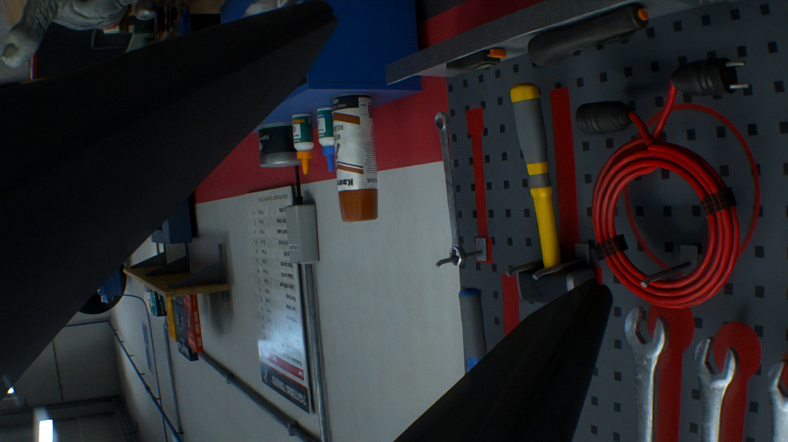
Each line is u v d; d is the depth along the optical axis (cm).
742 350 56.2
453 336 107.8
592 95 70.2
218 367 259.3
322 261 153.3
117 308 735.4
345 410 151.7
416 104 109.6
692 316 61.6
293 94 98.0
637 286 62.1
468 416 5.9
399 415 127.9
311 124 117.0
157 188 6.0
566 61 72.9
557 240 74.5
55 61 181.5
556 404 5.2
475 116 90.0
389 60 98.5
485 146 88.9
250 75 5.5
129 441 674.3
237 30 5.2
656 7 56.4
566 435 5.1
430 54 78.0
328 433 163.4
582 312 5.9
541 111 71.7
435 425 6.5
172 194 6.5
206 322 277.0
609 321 72.2
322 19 5.8
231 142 6.7
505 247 87.8
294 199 165.2
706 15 54.3
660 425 66.4
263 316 194.5
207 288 220.9
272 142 125.9
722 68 47.7
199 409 321.6
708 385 55.2
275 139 125.7
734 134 54.4
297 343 170.4
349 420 150.3
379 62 97.7
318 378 159.3
